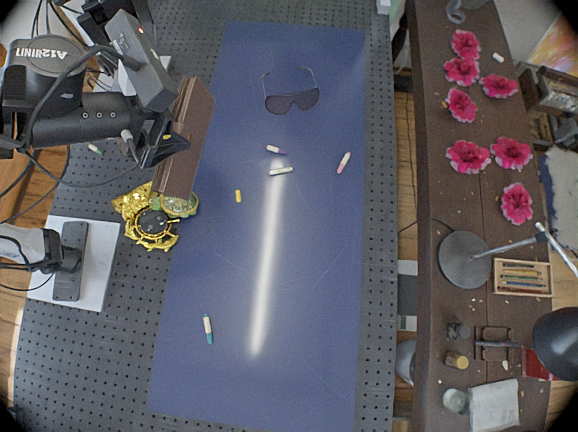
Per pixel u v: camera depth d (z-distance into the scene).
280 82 0.851
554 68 1.065
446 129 0.948
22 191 1.655
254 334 0.649
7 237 0.404
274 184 0.756
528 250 0.826
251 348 0.640
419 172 1.023
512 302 0.782
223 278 0.686
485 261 0.798
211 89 0.845
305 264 0.695
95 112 0.304
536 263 0.794
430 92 0.992
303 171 0.766
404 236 1.576
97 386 0.613
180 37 0.912
